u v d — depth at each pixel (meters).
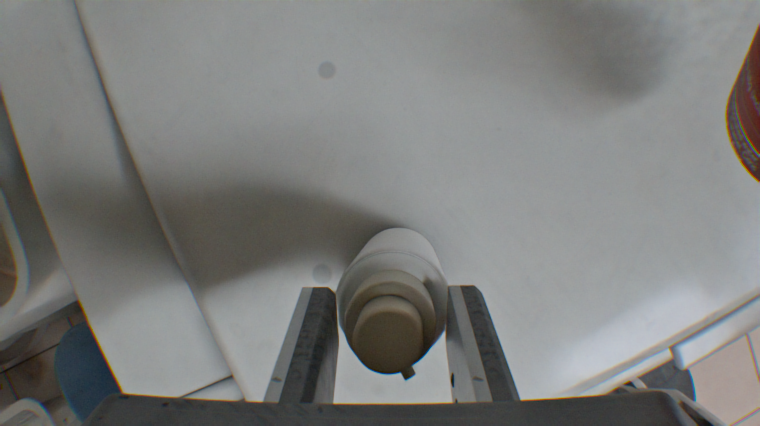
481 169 0.223
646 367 0.246
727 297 0.218
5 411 0.983
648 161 0.218
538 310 0.224
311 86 0.226
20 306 0.326
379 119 0.225
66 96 0.259
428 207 0.225
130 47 0.230
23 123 0.261
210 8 0.227
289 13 0.225
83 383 1.065
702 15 0.212
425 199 0.225
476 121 0.222
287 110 0.227
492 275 0.225
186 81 0.229
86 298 0.263
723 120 0.214
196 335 0.260
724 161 0.215
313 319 0.122
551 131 0.220
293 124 0.227
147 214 0.258
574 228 0.221
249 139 0.229
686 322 0.220
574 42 0.217
